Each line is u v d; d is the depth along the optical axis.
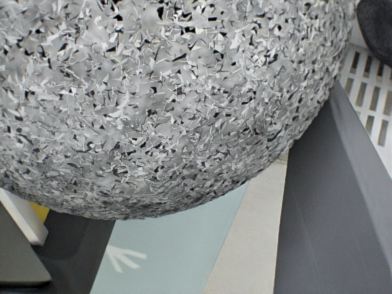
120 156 0.096
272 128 0.102
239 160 0.104
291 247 0.132
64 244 0.172
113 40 0.087
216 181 0.106
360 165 0.116
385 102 1.229
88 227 0.177
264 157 0.108
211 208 0.211
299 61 0.098
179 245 0.225
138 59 0.088
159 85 0.090
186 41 0.088
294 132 0.108
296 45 0.097
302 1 0.095
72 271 0.173
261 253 1.026
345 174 0.117
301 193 0.130
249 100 0.096
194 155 0.098
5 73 0.090
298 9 0.095
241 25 0.091
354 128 0.121
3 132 0.096
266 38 0.093
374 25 1.103
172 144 0.096
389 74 1.205
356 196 0.114
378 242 0.107
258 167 0.110
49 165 0.098
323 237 0.122
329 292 0.118
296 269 0.129
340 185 0.118
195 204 0.114
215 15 0.089
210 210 0.211
